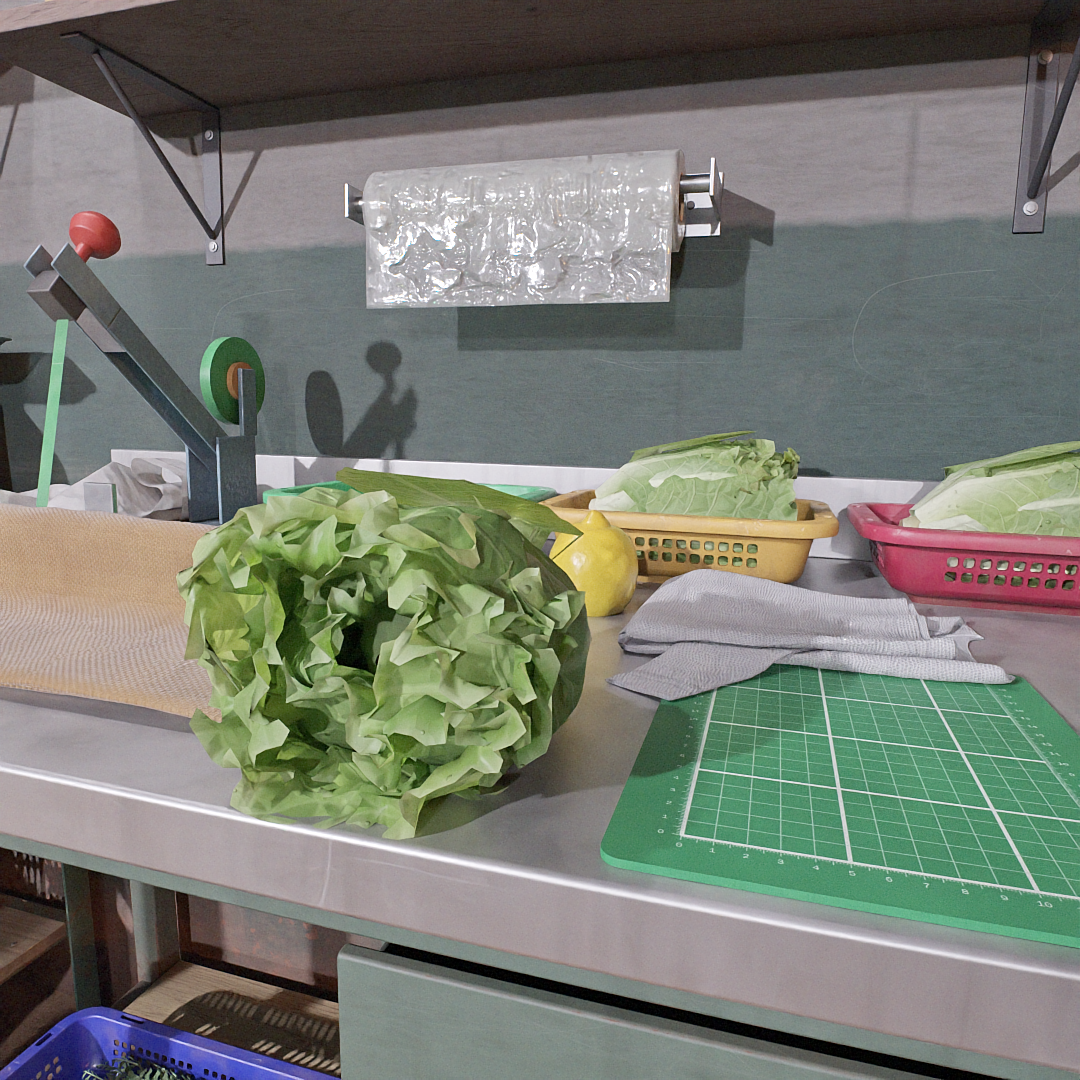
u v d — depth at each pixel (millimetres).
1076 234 684
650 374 810
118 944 1165
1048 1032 194
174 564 444
